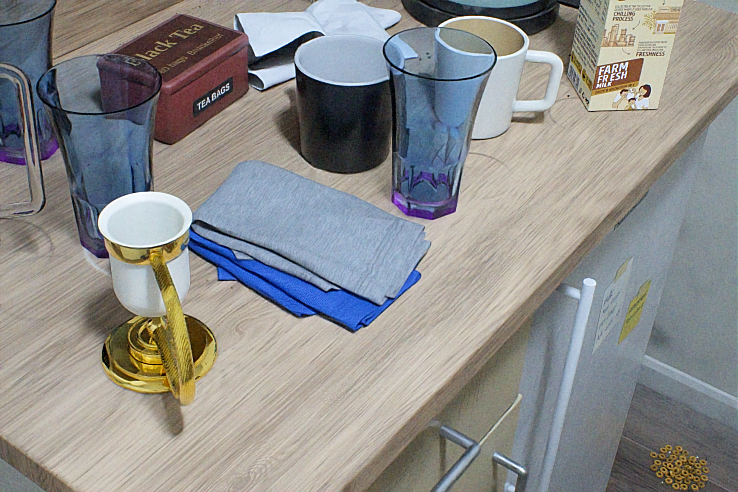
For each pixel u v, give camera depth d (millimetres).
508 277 821
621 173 947
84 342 741
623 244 1164
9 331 746
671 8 972
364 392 716
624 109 1034
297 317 773
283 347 747
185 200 882
